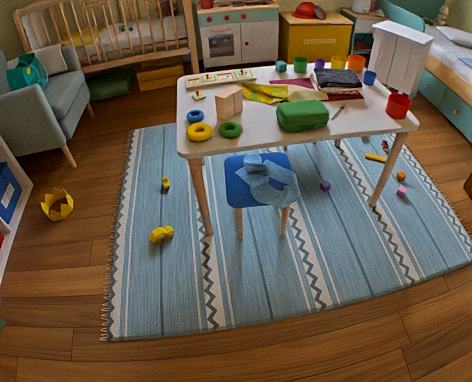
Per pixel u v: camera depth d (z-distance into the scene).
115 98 2.221
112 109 2.101
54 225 1.355
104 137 1.852
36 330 0.968
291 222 1.306
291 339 0.953
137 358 0.918
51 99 1.438
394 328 0.933
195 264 1.184
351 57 1.239
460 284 1.007
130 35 1.834
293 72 1.230
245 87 1.127
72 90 1.552
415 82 1.857
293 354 0.914
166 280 1.136
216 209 1.381
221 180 1.510
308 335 0.957
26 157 1.777
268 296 1.072
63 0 1.470
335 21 2.135
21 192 1.483
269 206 1.377
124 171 1.606
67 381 0.834
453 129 1.753
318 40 2.249
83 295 1.092
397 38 1.704
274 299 1.061
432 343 0.862
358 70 1.214
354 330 0.951
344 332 0.950
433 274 1.057
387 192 1.391
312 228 1.276
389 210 1.313
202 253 1.220
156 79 2.210
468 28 2.113
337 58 1.232
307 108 0.917
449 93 1.725
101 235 1.307
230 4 2.163
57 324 0.995
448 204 1.310
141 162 1.643
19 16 1.448
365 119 0.966
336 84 1.052
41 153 1.791
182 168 1.588
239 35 2.216
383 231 1.234
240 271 1.153
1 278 1.125
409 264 1.106
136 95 2.221
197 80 1.202
